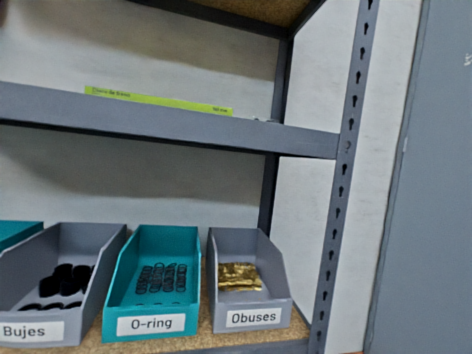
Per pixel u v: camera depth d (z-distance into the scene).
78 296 0.435
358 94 0.353
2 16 0.523
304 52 0.709
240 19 0.619
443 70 0.692
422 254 0.704
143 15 0.594
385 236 0.835
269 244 0.544
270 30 0.641
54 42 0.556
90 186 0.610
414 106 0.772
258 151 0.674
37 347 0.323
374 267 0.873
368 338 0.869
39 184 0.582
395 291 0.780
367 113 0.787
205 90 0.652
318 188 0.775
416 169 0.745
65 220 0.605
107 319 0.341
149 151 0.635
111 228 0.539
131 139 0.589
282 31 0.650
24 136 0.563
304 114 0.732
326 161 0.771
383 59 0.778
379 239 0.863
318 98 0.738
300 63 0.710
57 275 0.450
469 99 0.620
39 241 0.446
